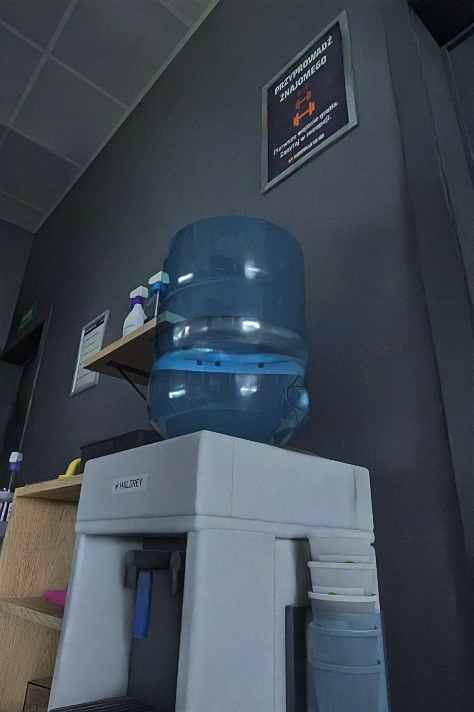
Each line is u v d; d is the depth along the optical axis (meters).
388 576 0.712
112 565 0.683
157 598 0.656
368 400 0.834
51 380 2.230
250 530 0.518
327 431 0.883
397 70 1.022
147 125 2.289
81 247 2.525
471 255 0.814
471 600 0.618
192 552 0.473
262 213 1.278
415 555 0.690
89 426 1.730
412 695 0.637
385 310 0.866
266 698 0.469
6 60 2.338
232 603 0.474
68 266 2.608
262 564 0.515
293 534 0.562
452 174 0.884
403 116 0.966
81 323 2.148
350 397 0.866
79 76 2.402
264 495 0.547
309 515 0.589
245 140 1.478
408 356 0.800
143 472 0.584
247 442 0.555
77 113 2.611
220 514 0.497
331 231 1.043
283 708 0.479
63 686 0.596
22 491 1.096
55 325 2.455
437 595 0.651
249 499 0.530
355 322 0.912
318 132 1.183
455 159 0.933
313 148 1.178
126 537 0.710
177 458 0.536
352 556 0.494
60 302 2.513
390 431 0.783
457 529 0.657
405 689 0.646
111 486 0.636
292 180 1.217
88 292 2.206
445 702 0.605
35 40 2.241
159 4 2.074
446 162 0.880
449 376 0.722
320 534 0.508
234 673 0.452
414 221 0.863
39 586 1.099
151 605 0.662
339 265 0.992
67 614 0.630
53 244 3.042
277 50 1.496
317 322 0.991
